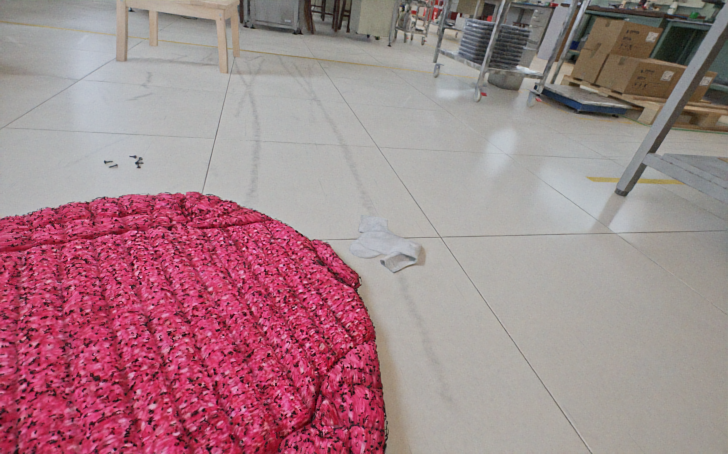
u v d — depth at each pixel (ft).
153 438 1.389
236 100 5.400
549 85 9.360
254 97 5.666
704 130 9.093
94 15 9.843
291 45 10.610
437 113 6.536
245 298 2.069
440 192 3.801
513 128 6.448
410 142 4.989
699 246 3.650
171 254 2.243
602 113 8.956
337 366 1.756
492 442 1.664
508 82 9.677
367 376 1.756
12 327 1.702
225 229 2.600
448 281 2.591
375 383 1.747
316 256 2.465
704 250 3.593
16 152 3.192
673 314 2.661
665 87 9.505
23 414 1.398
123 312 1.843
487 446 1.645
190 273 2.145
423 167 4.305
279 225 2.672
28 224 2.316
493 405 1.822
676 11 16.995
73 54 6.189
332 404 1.595
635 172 4.296
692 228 3.993
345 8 17.375
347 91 6.909
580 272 2.940
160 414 1.457
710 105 9.854
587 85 10.188
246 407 1.526
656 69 9.121
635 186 4.860
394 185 3.775
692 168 3.731
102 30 8.290
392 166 4.190
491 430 1.711
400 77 8.942
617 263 3.142
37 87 4.611
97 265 2.118
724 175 3.598
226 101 5.288
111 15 10.275
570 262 3.043
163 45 7.914
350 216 3.131
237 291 2.092
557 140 6.217
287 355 1.786
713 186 3.560
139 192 2.953
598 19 9.939
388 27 13.768
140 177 3.151
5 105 3.998
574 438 1.740
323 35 13.850
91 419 1.406
